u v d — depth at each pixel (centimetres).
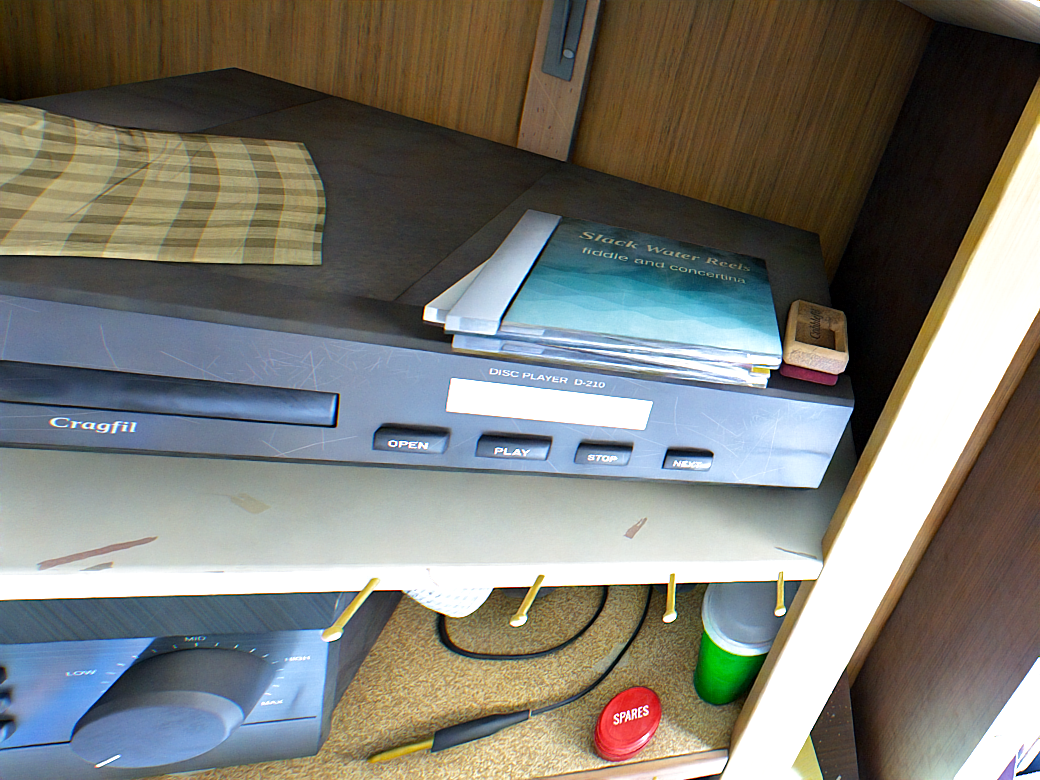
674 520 33.5
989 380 32.8
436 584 26.5
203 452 23.2
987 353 31.7
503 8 47.0
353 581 25.0
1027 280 30.3
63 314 19.8
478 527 28.5
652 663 44.9
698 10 51.7
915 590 99.6
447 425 26.2
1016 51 39.3
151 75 41.9
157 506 23.7
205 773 31.0
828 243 66.9
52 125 25.9
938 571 94.6
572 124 50.9
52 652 24.8
